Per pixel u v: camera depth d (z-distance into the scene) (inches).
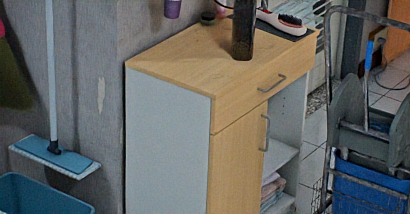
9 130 149.37
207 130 127.56
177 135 130.93
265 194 149.66
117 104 134.12
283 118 150.93
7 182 147.96
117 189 140.33
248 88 130.95
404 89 193.82
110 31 129.87
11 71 139.94
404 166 134.38
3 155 152.43
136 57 132.32
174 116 129.99
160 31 137.14
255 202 142.76
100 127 137.67
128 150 137.32
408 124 131.06
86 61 134.49
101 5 129.10
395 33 201.08
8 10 139.72
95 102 136.41
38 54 139.49
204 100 125.99
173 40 137.27
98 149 139.55
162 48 134.98
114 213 142.58
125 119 136.69
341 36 192.20
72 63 136.20
